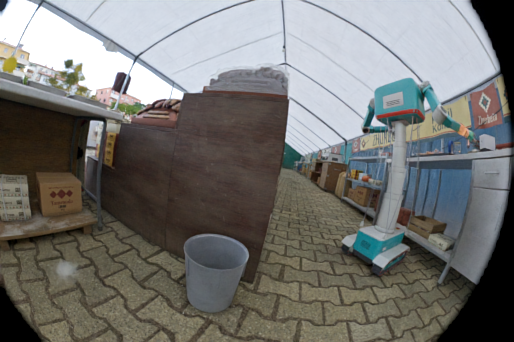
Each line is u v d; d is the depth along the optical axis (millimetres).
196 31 2130
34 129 535
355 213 2098
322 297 526
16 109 339
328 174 4044
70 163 876
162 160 821
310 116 5596
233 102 738
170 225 784
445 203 754
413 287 338
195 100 793
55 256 312
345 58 1951
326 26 1695
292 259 903
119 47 1817
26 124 455
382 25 1000
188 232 752
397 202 760
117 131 1001
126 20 1424
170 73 2973
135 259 616
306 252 998
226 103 746
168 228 787
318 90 3567
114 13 1215
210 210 729
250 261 660
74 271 324
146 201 838
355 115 3173
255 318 422
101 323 185
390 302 332
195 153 769
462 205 462
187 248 538
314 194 3514
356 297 468
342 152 5114
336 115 3849
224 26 2152
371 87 1967
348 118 3510
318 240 1200
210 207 730
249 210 682
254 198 681
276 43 2768
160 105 918
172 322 333
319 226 1542
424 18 449
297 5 1683
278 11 1982
